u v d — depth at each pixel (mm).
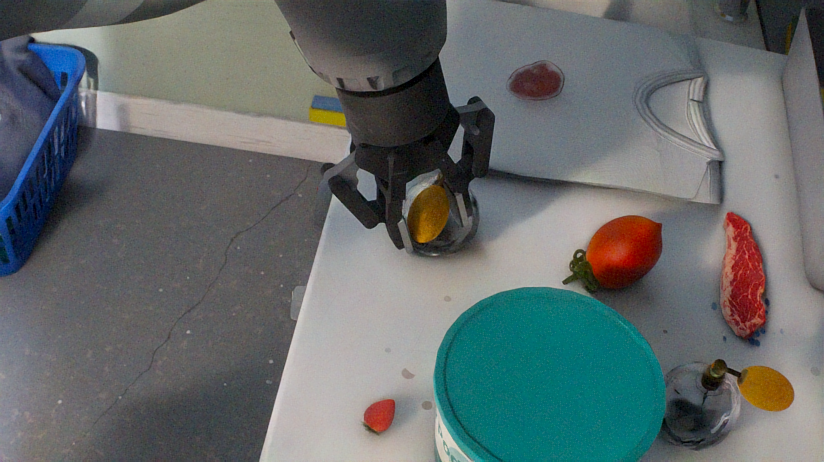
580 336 661
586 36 1048
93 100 2262
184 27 2076
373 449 706
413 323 787
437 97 652
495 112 952
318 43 589
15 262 1974
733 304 811
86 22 411
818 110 877
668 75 1023
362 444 708
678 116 982
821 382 773
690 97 1004
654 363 648
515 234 861
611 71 1016
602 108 975
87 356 1885
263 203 2204
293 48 2080
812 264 832
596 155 921
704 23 1316
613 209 891
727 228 874
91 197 2176
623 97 991
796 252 873
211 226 2145
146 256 2072
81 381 1844
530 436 605
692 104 997
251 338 1952
